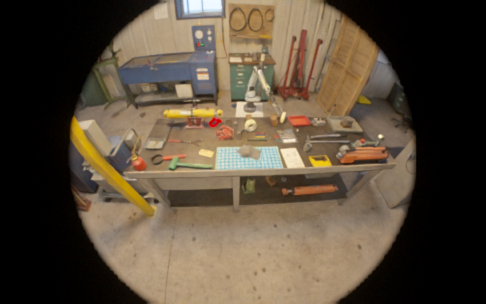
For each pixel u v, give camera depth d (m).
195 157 1.247
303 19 2.716
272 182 1.790
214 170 1.082
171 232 1.629
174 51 3.069
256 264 1.457
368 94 4.045
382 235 1.601
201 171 1.074
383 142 2.754
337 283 1.309
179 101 3.455
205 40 2.826
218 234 1.643
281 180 1.893
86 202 1.746
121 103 3.427
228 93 3.747
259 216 1.790
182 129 1.476
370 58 1.928
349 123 1.524
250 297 1.262
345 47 2.548
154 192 1.355
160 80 2.806
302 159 1.266
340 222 1.743
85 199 1.716
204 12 2.801
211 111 1.410
